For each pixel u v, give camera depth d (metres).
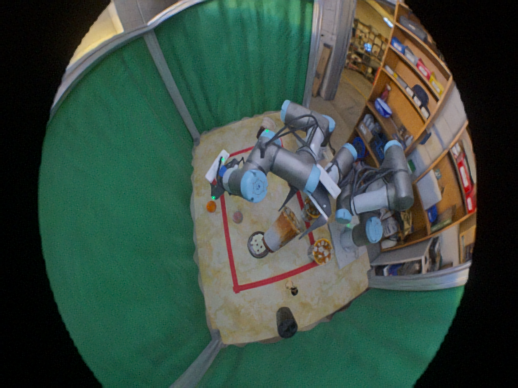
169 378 0.117
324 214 0.358
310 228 0.367
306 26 0.356
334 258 0.524
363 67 2.579
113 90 0.132
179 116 0.612
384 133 0.958
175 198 0.533
